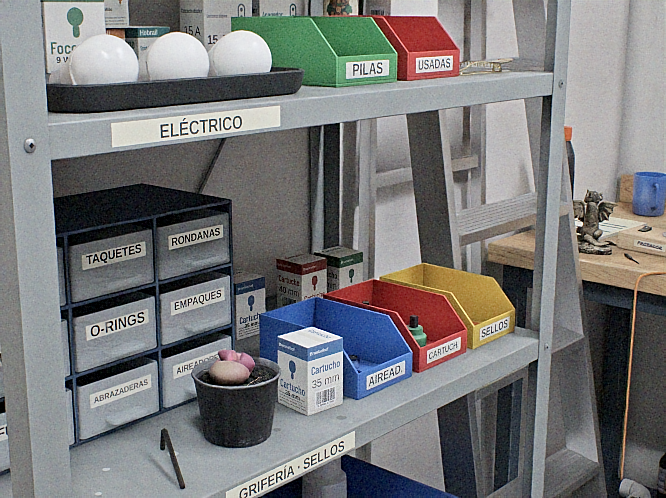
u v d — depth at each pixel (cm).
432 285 158.3
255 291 146.3
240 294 144.3
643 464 268.0
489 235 171.8
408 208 193.4
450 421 169.7
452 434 169.8
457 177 204.2
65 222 109.9
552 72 138.2
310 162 169.8
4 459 106.8
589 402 197.3
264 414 110.6
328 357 119.6
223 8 133.7
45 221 80.8
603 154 250.7
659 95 247.2
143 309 118.1
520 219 178.3
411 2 139.1
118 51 89.1
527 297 233.6
